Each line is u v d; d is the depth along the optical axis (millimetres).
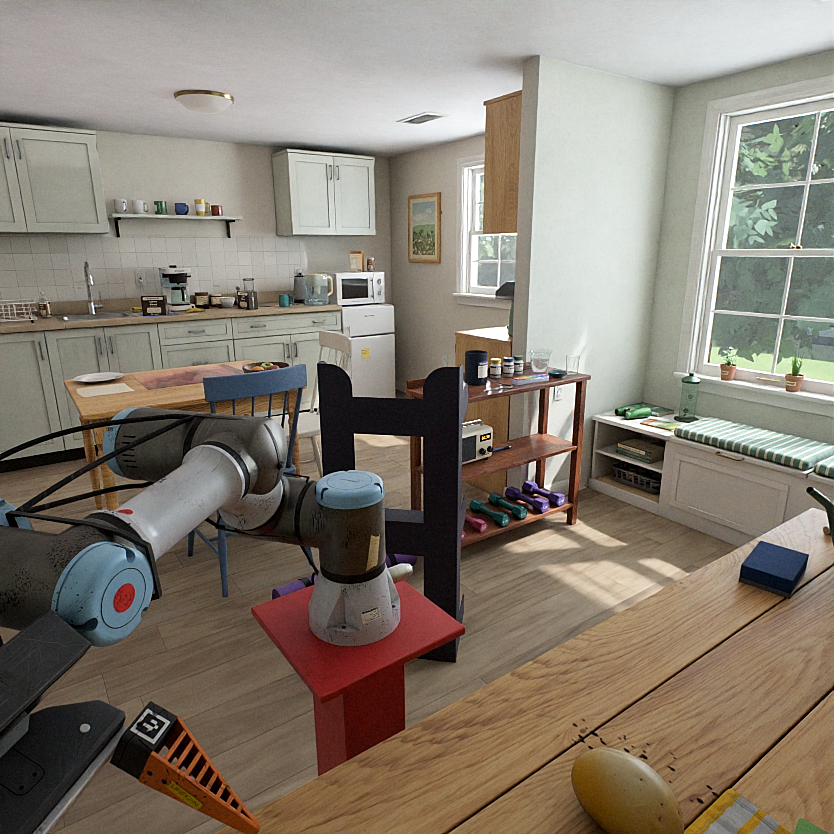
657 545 2712
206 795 370
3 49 2397
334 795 520
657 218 3216
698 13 2085
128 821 1417
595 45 2405
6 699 289
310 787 528
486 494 3291
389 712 836
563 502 2851
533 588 2376
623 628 746
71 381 2722
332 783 532
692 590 827
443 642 780
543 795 519
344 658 740
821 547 943
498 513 2658
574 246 2895
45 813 323
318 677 707
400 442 4193
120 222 4196
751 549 938
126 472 583
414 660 1965
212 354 4177
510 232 2833
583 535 2812
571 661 687
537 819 497
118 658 1985
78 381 2720
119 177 4131
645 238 3196
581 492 3308
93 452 2824
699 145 3003
